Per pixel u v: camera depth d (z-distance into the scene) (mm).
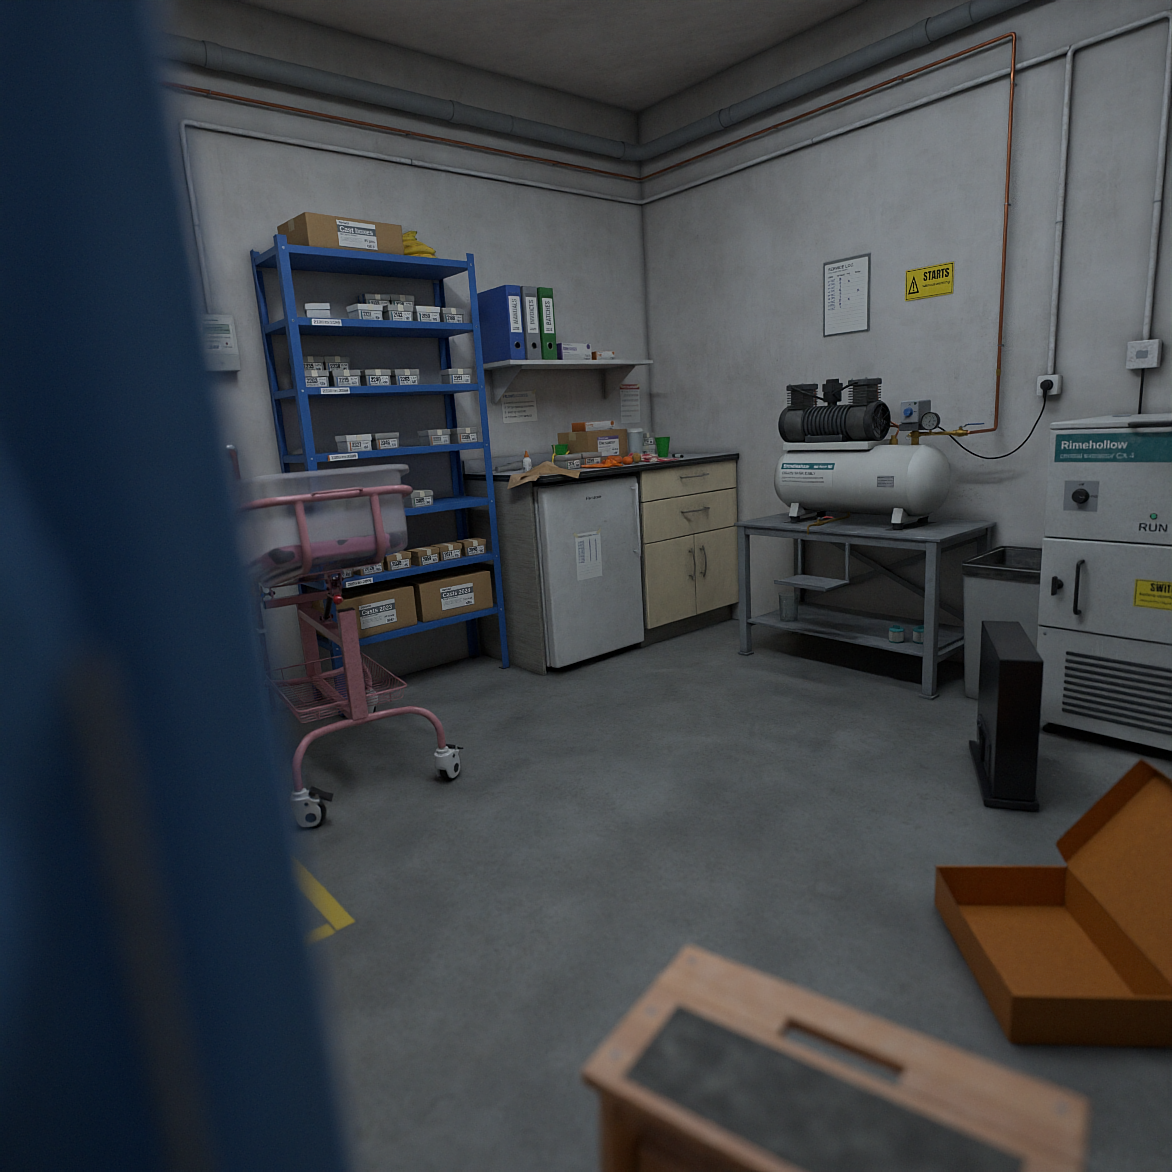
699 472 3864
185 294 271
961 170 2969
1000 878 1716
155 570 270
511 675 3524
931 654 2904
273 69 2869
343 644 2337
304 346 3156
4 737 185
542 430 3976
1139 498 2247
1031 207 2813
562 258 3927
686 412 4249
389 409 3425
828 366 3546
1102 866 1613
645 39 3327
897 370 3303
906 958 1587
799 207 3512
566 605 3435
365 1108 1313
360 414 3342
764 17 3202
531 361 3529
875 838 2029
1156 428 2186
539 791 2401
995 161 2875
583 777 2477
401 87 3286
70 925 286
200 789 285
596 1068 780
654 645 3847
